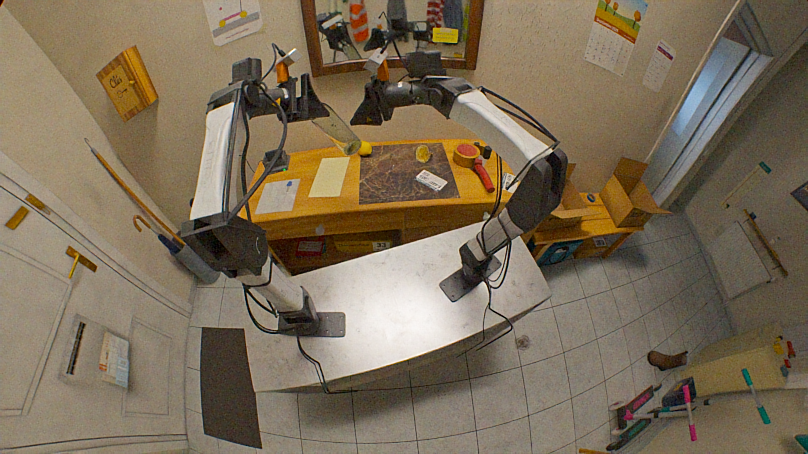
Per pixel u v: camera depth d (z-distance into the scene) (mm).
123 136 580
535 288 694
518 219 389
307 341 610
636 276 1489
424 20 589
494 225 487
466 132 1013
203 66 541
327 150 982
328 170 909
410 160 936
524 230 389
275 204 820
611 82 712
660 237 1715
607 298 1410
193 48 460
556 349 1254
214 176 258
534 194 333
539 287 695
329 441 985
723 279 1162
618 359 1144
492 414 1075
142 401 582
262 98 369
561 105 871
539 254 1314
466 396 1146
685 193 1852
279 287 429
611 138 1002
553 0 463
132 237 810
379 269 733
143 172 809
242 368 1166
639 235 1726
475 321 646
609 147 1059
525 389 1139
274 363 566
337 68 700
